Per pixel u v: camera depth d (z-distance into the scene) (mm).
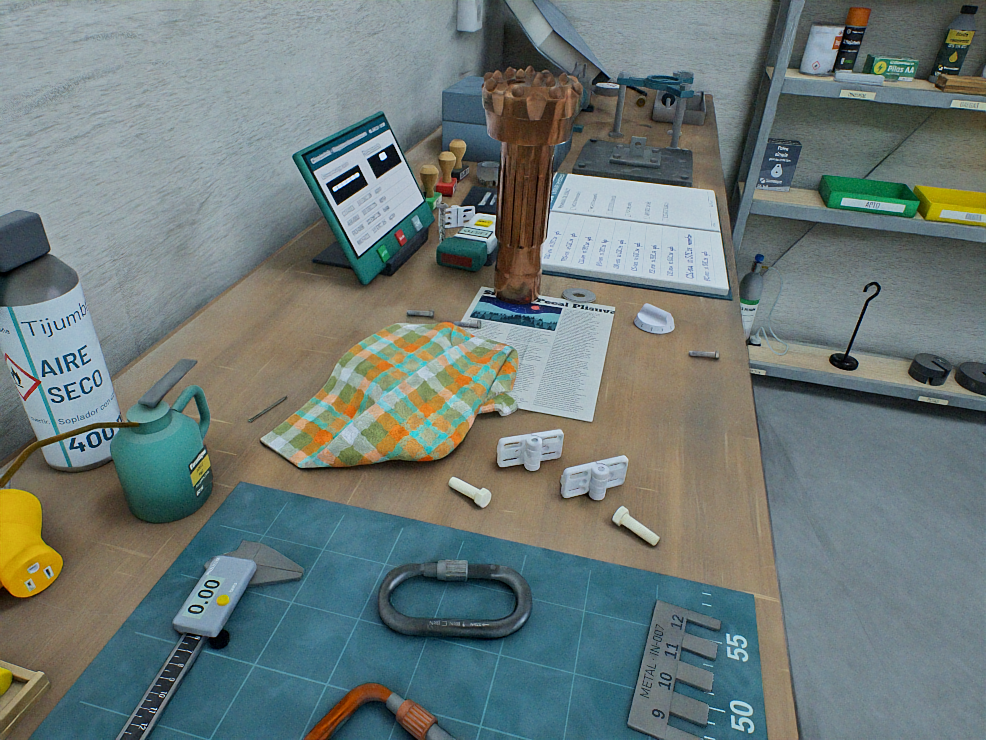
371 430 590
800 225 2249
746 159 2133
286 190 1021
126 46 674
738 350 802
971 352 2331
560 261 960
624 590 501
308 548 520
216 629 445
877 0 1887
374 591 490
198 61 781
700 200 1209
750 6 1966
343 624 466
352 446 588
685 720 420
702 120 1731
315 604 478
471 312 848
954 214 1920
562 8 2086
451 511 564
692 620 478
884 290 2293
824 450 2094
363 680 432
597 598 494
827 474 2000
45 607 470
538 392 710
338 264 941
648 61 2105
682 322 856
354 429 588
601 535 549
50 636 451
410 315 839
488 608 482
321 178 841
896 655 1501
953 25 1796
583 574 511
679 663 449
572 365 756
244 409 666
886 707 1398
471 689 431
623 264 962
